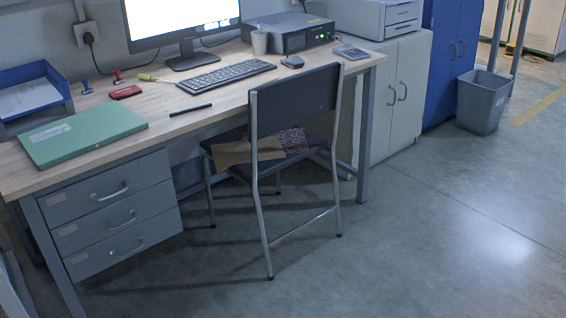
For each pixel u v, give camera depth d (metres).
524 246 1.863
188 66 1.693
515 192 2.207
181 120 1.311
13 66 1.471
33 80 1.496
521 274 1.724
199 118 1.318
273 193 2.262
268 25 1.847
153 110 1.380
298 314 1.608
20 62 1.482
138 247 1.338
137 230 1.357
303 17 1.954
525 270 1.741
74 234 1.212
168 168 1.344
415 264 1.806
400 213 2.096
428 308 1.607
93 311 1.620
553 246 1.852
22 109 1.274
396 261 1.826
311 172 2.418
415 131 2.569
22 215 1.710
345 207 2.149
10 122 1.313
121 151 1.176
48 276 1.775
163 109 1.384
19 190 1.023
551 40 3.844
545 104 3.131
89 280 1.759
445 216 2.064
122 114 1.316
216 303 1.659
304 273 1.786
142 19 1.552
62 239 1.192
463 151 2.570
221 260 1.859
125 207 1.295
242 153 1.710
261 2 2.075
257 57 1.787
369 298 1.662
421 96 2.459
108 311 1.622
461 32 2.557
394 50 2.124
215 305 1.651
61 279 1.233
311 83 1.522
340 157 2.315
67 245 1.210
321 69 1.521
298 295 1.687
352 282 1.736
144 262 1.852
